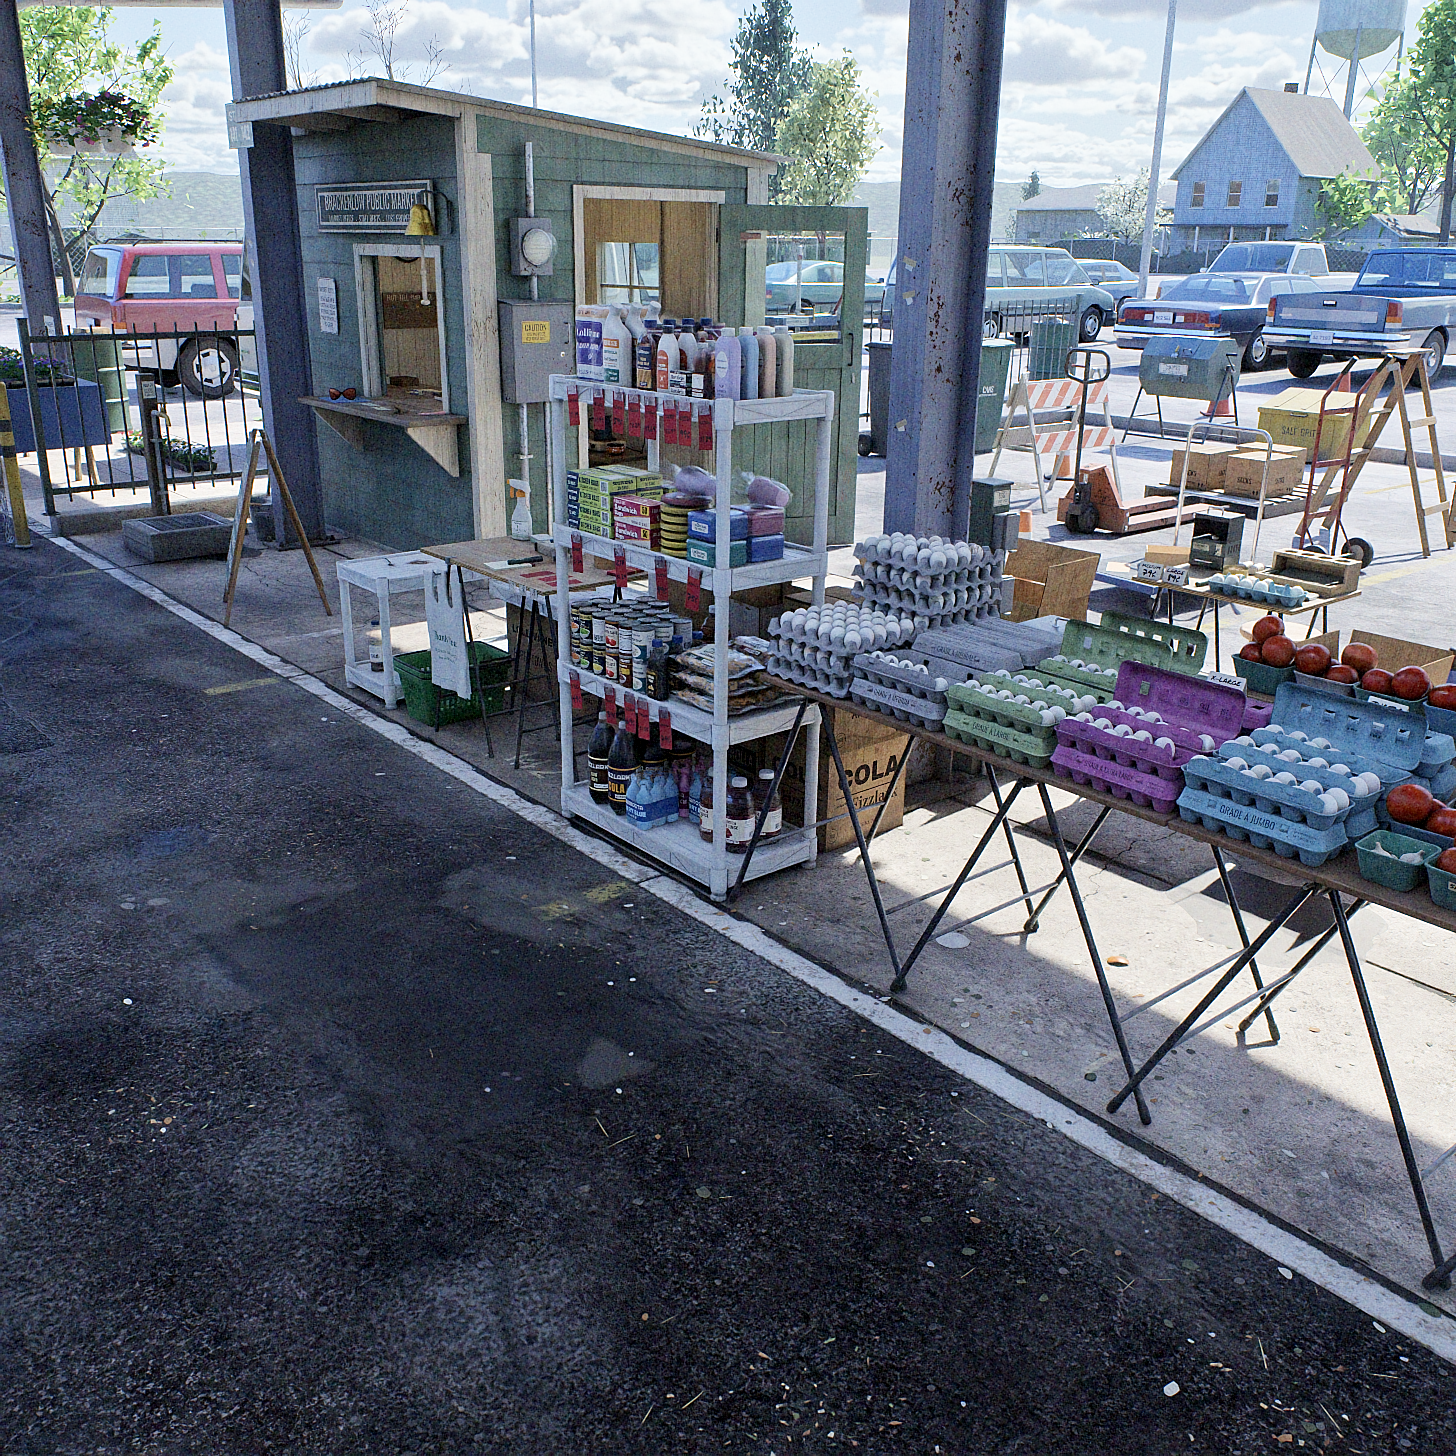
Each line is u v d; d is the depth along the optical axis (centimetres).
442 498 775.5
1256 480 993.6
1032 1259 262.8
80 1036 331.6
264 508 853.2
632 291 919.4
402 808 465.9
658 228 879.0
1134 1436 224.1
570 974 362.3
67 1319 245.3
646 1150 292.8
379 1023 338.6
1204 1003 281.1
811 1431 224.2
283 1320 245.7
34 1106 304.9
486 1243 265.2
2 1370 234.2
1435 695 295.9
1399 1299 254.0
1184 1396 232.0
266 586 757.1
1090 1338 244.0
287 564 808.1
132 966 363.5
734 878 404.4
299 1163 287.3
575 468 776.0
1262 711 296.6
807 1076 319.4
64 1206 273.7
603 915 394.1
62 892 403.7
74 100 1047.7
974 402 445.0
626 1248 264.3
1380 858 246.6
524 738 532.5
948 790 481.9
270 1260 260.0
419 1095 310.5
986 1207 276.8
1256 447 1051.2
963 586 363.5
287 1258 260.6
